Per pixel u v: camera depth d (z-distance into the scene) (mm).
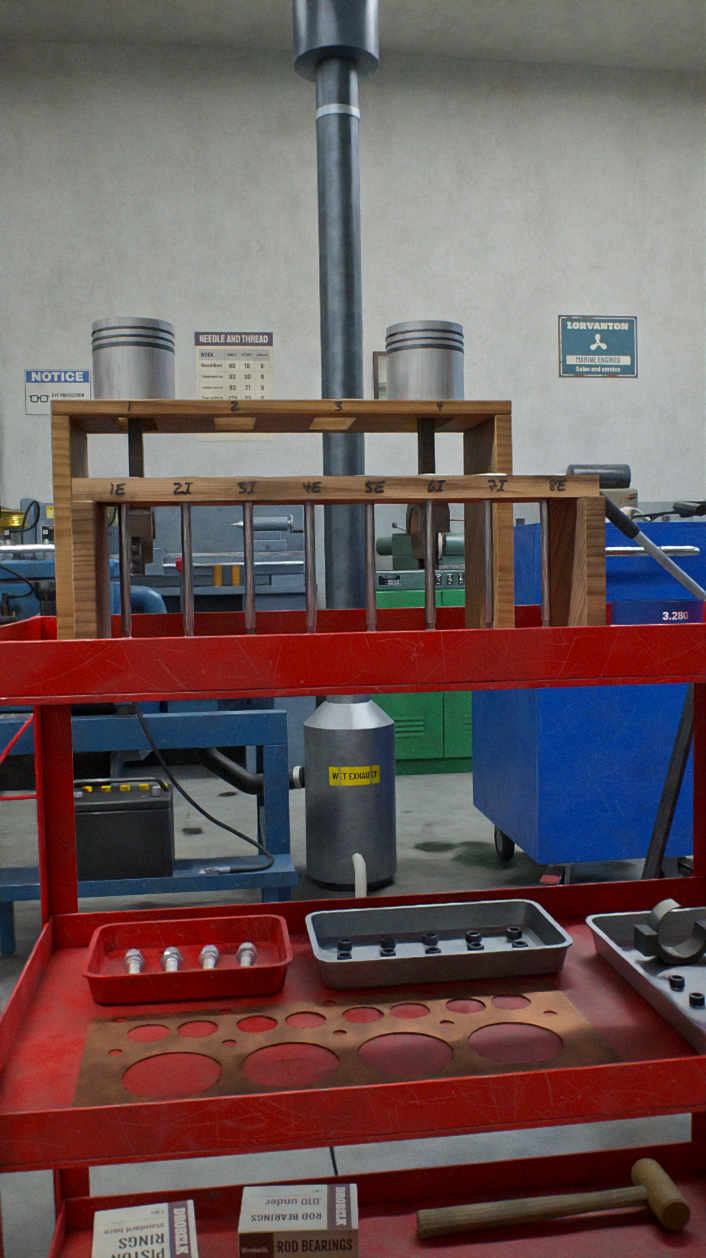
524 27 4619
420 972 1051
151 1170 1558
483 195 4947
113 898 2888
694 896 1275
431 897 1232
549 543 885
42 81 4663
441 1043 927
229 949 1161
